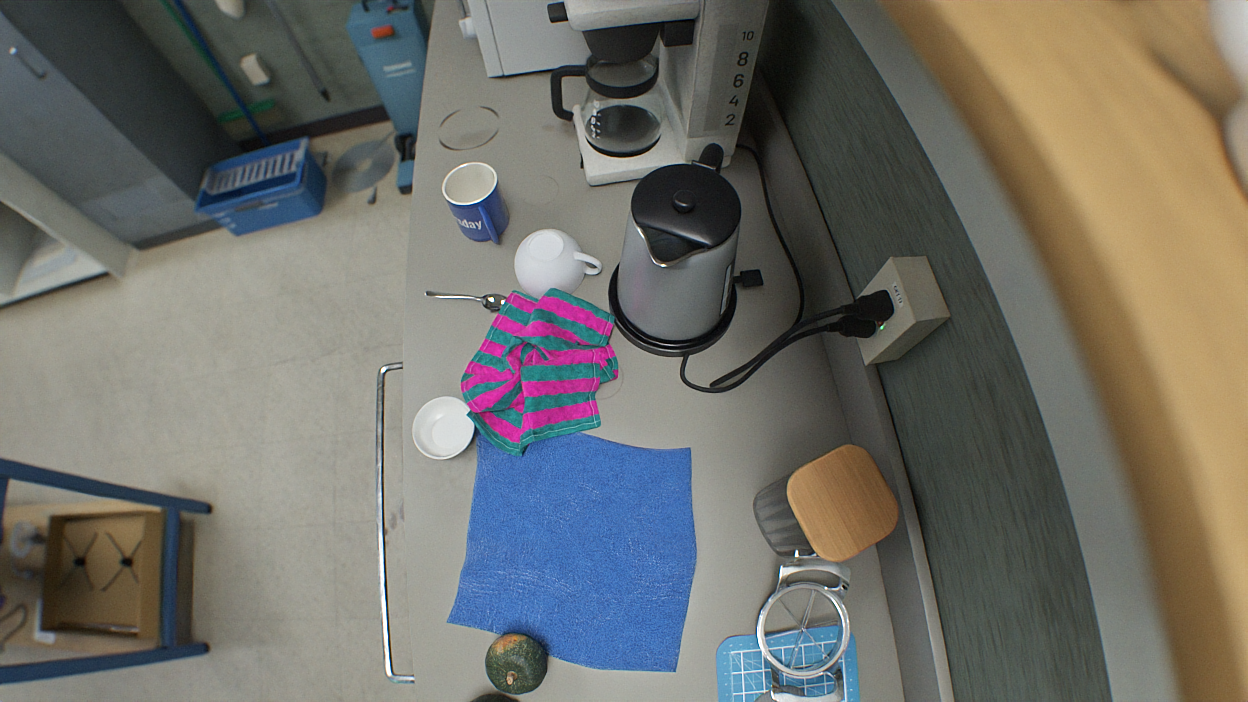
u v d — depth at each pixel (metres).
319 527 1.500
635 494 0.630
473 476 0.644
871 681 0.537
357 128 2.124
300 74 1.793
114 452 1.600
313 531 1.495
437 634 0.575
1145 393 0.082
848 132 0.562
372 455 1.582
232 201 1.718
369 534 1.491
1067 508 0.312
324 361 1.706
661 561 0.592
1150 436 0.082
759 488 0.629
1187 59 0.118
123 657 1.023
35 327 1.834
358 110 2.034
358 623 1.394
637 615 0.579
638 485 0.634
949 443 0.462
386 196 1.962
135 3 1.296
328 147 2.091
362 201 1.959
